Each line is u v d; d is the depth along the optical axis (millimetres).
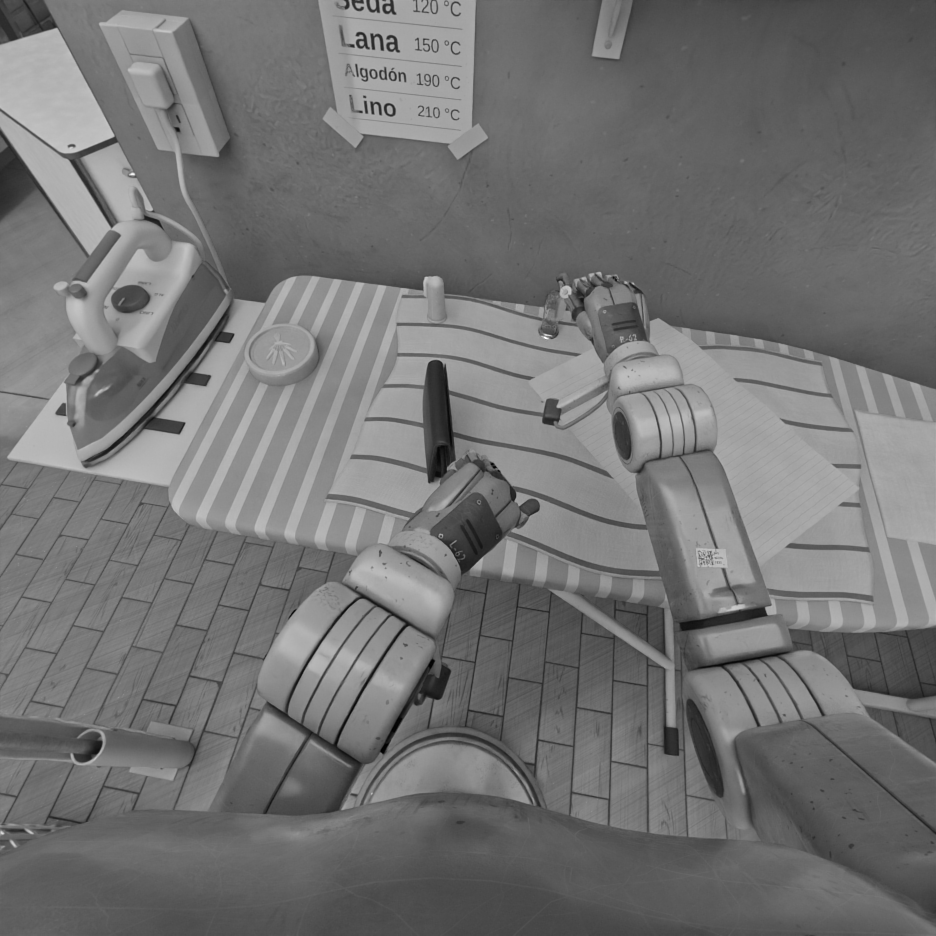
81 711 1178
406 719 1191
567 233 657
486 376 608
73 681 1210
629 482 539
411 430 565
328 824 95
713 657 309
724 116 520
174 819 100
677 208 607
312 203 680
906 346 713
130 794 1099
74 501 1450
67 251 1995
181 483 526
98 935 67
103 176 865
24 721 738
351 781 221
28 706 1180
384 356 622
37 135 822
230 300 673
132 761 919
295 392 590
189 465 537
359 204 670
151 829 94
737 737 260
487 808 98
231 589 1334
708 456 360
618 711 1212
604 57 490
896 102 488
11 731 720
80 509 1437
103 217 942
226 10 513
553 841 88
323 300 668
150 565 1360
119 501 1453
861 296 661
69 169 883
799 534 514
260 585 1343
